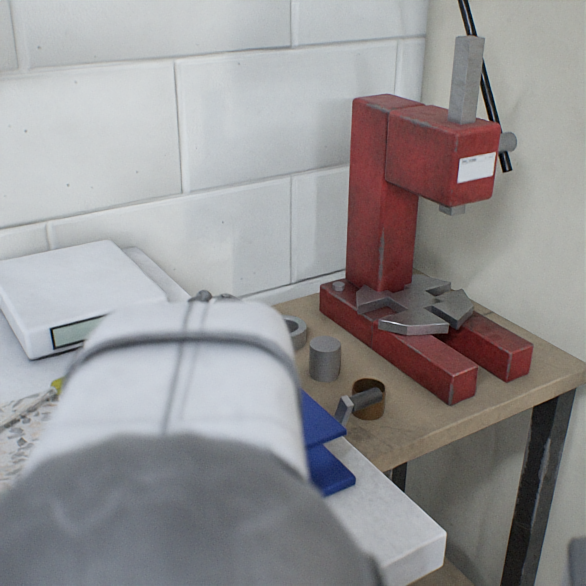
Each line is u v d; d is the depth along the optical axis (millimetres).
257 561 124
